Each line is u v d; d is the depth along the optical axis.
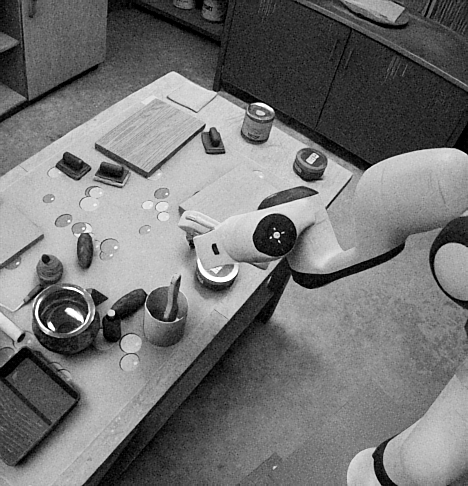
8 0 2.281
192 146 1.526
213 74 3.359
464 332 2.385
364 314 2.349
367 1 2.493
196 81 3.272
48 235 1.233
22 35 2.398
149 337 1.095
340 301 2.372
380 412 1.073
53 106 2.884
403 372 2.187
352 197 2.832
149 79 3.202
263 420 1.947
